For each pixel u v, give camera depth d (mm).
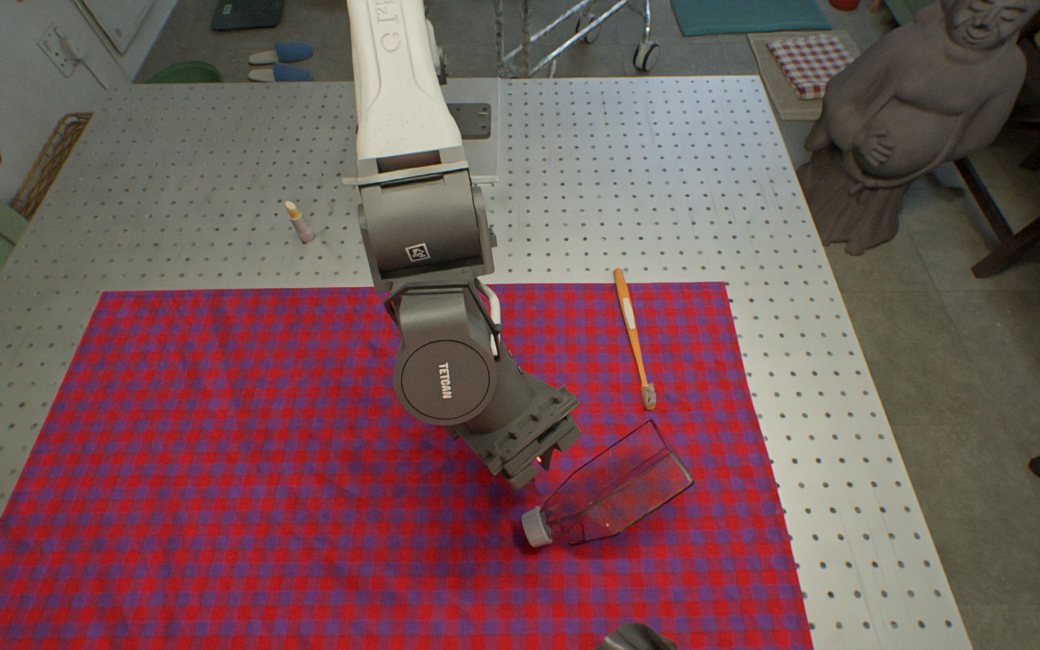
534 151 767
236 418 566
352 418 565
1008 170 1835
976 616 1163
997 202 1762
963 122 1267
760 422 561
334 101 825
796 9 2320
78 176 748
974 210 1745
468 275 317
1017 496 1289
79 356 604
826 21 2266
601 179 738
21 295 648
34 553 500
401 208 311
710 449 546
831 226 1644
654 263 665
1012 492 1294
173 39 2183
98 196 729
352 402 574
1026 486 1301
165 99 830
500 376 362
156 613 474
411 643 462
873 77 1312
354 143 760
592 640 462
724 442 549
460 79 830
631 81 845
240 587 485
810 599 477
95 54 1791
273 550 500
